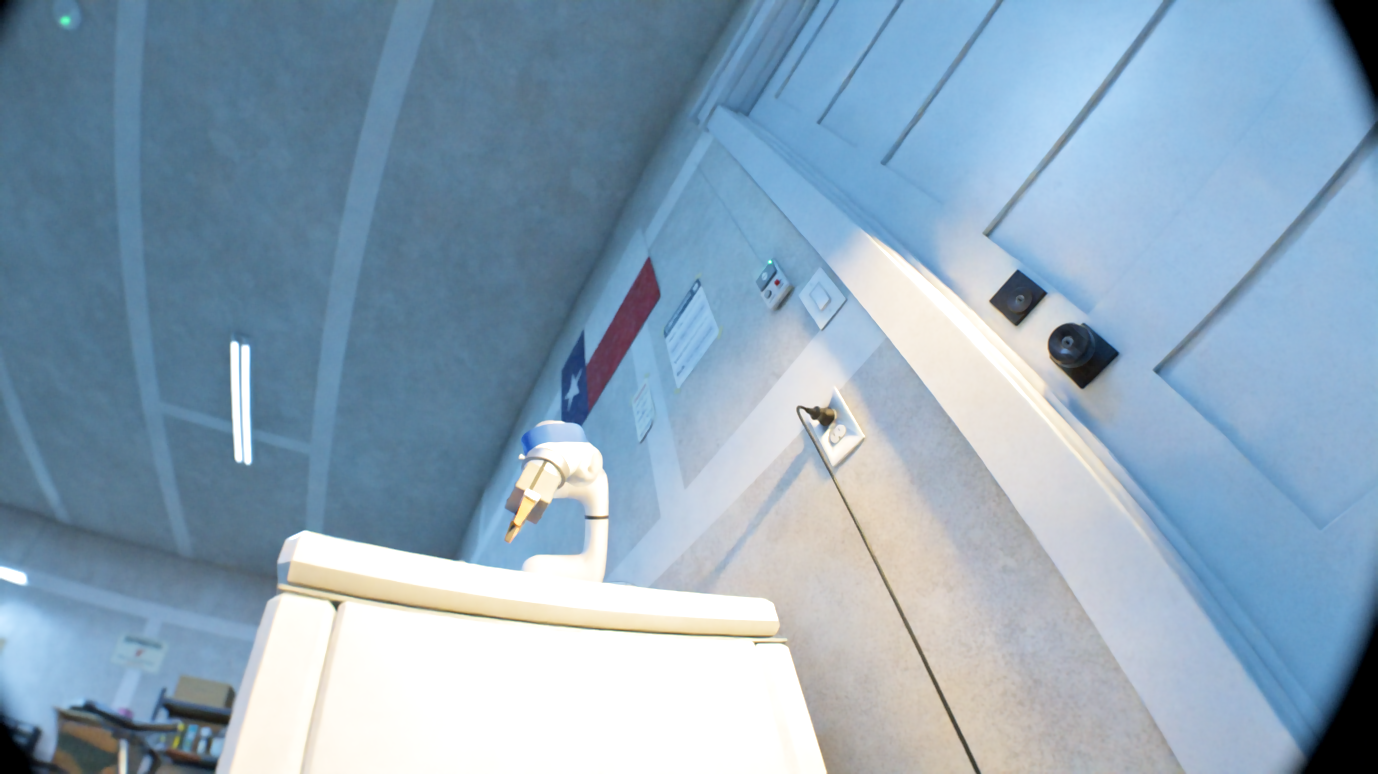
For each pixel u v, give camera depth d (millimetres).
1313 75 375
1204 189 483
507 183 2333
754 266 1231
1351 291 337
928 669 484
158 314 2363
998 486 562
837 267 925
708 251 1487
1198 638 323
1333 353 345
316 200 2195
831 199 1031
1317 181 369
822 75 1403
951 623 556
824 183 1168
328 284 2482
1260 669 288
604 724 434
